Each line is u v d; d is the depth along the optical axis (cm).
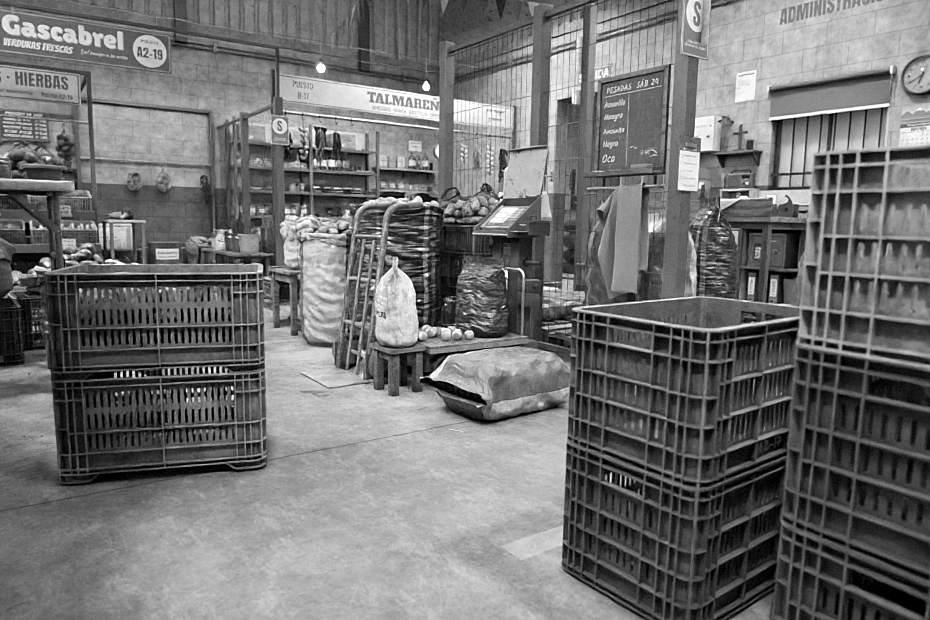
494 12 946.4
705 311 171.5
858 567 97.0
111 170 810.1
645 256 323.4
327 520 172.7
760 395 128.4
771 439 135.5
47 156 319.7
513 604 136.1
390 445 231.8
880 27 528.0
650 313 159.1
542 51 377.4
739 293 596.5
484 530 168.9
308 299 403.9
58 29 561.5
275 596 137.2
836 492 116.7
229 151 882.5
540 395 272.6
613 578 138.5
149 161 829.0
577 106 1338.6
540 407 274.3
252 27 896.2
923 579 89.4
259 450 206.9
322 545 159.3
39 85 616.0
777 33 599.3
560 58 834.0
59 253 286.2
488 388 251.9
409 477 203.0
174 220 859.3
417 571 148.3
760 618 132.3
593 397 138.2
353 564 150.8
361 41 967.1
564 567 148.7
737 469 126.0
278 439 235.7
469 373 261.0
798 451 103.5
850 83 548.6
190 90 851.5
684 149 301.2
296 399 288.6
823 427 101.2
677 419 121.6
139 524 168.0
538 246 393.2
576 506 144.2
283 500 184.5
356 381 320.1
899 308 122.1
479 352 282.2
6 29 540.5
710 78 659.4
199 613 130.6
